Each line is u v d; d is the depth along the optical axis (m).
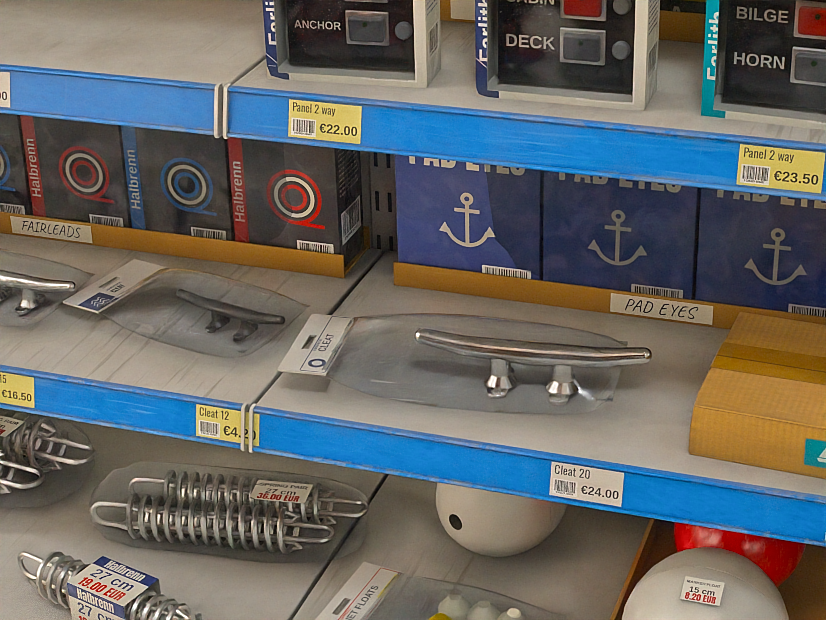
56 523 1.836
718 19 1.255
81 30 1.525
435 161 1.650
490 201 1.649
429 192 1.667
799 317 1.590
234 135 1.376
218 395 1.533
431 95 1.347
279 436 1.506
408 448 1.466
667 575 1.480
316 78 1.382
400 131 1.331
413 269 1.708
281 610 1.689
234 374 1.567
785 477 1.388
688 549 1.523
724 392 1.416
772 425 1.380
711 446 1.411
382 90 1.360
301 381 1.552
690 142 1.257
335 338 1.564
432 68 1.374
